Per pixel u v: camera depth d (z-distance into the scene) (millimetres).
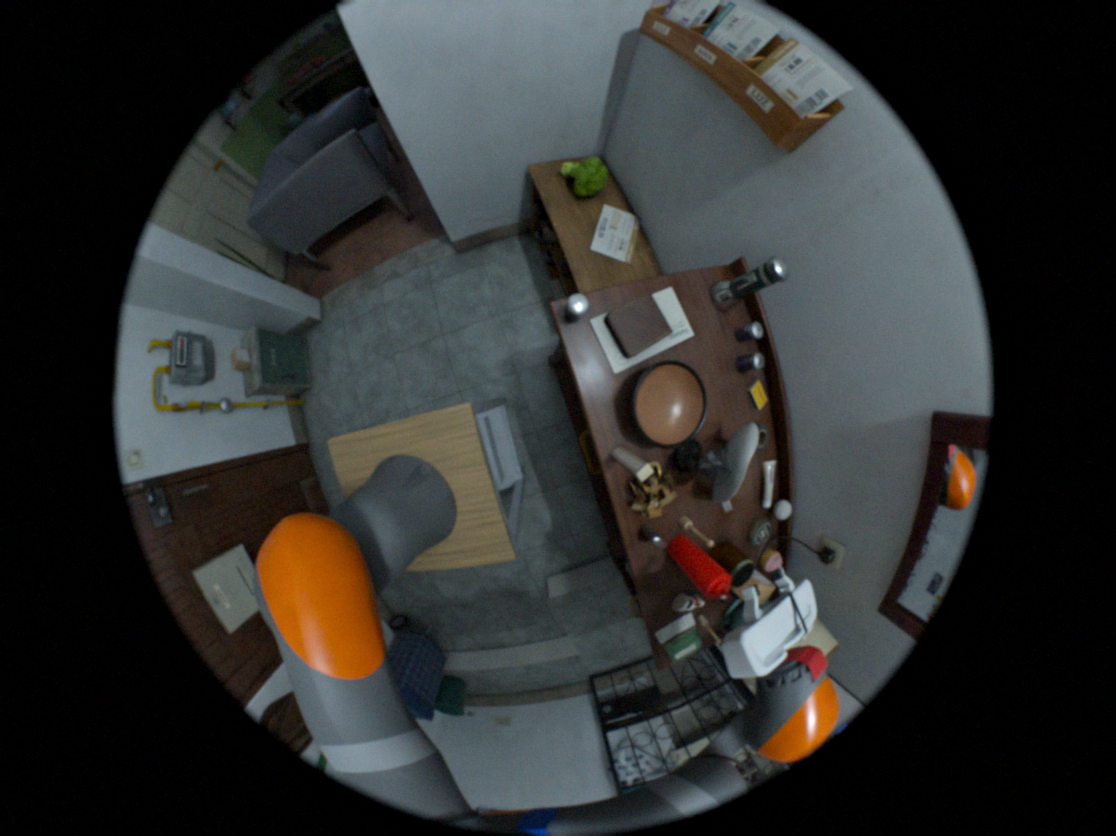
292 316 942
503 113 491
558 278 1165
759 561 479
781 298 387
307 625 97
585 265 753
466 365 1217
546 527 1245
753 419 477
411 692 618
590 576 1152
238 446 605
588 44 263
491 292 1225
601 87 435
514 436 1234
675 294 462
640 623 1101
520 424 1236
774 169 249
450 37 172
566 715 810
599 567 1203
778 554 452
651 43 217
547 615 1245
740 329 452
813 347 343
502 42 230
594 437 451
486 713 855
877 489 203
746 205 364
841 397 295
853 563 227
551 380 1246
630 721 622
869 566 176
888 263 124
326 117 479
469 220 993
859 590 179
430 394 1204
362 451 523
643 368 456
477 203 899
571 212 750
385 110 321
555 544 1248
